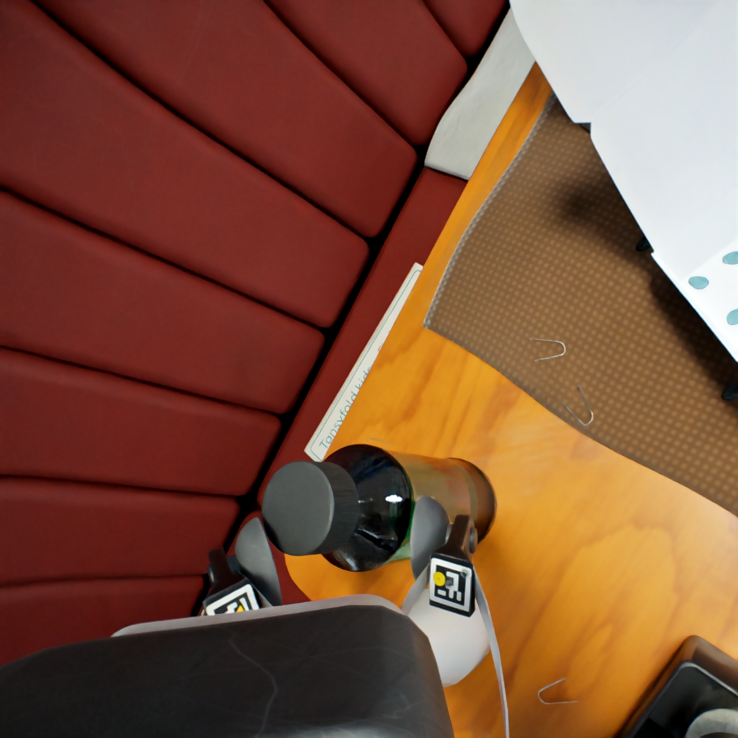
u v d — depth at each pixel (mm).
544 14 183
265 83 586
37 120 482
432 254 399
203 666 52
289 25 593
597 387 328
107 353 605
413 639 60
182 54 523
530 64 712
